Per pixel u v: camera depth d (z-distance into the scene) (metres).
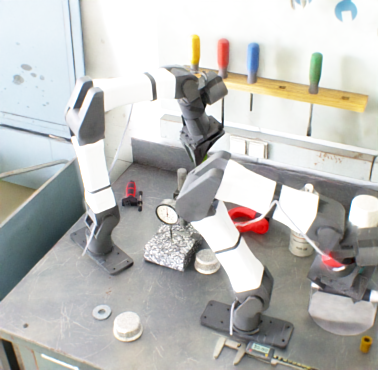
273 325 1.281
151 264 1.464
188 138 1.466
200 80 1.407
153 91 1.316
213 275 1.428
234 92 1.585
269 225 1.579
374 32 1.342
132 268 1.454
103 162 1.348
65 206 1.805
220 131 1.474
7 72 1.855
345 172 1.559
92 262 1.475
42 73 1.798
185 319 1.314
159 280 1.418
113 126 1.866
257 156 1.633
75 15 1.650
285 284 1.397
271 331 1.268
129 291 1.389
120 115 1.829
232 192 1.061
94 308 1.347
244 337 1.267
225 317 1.303
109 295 1.380
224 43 1.461
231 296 1.369
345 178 1.616
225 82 1.507
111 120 1.855
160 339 1.269
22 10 1.718
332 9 1.353
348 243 1.066
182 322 1.307
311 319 1.306
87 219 1.481
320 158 1.568
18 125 1.944
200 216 1.090
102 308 1.339
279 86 1.485
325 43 1.405
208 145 1.506
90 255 1.485
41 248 1.733
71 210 1.843
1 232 1.541
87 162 1.324
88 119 1.245
